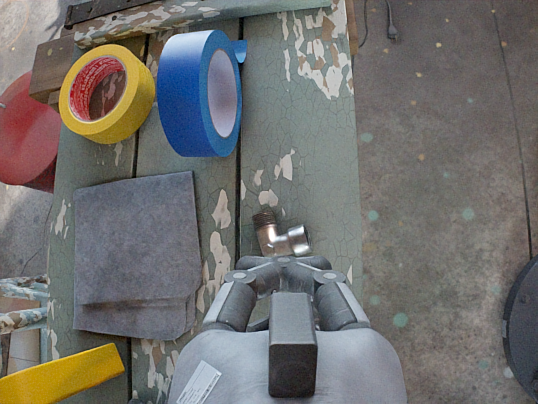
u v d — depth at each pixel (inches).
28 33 56.74
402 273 37.33
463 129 38.38
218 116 14.44
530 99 37.11
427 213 37.81
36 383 9.72
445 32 40.67
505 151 36.90
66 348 15.06
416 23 41.67
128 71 15.04
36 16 57.11
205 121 11.36
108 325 14.61
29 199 49.94
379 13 42.95
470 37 39.87
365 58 42.33
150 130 15.90
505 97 37.81
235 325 6.28
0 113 34.02
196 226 14.40
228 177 14.70
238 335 5.51
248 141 14.77
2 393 9.21
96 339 14.79
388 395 4.73
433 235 37.27
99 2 17.06
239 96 14.73
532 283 32.39
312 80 14.63
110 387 14.28
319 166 13.96
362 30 43.04
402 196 38.72
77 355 11.91
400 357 35.79
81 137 16.75
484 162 37.26
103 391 14.32
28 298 26.71
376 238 38.58
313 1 14.69
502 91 38.01
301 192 13.94
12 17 58.78
